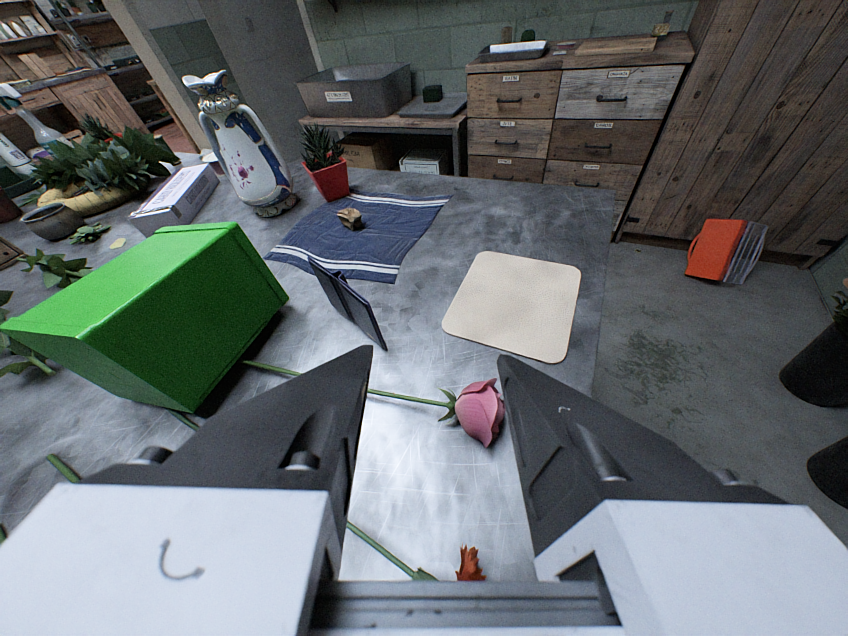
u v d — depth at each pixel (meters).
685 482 0.062
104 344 0.253
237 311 0.370
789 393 1.125
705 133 1.271
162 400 0.320
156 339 0.290
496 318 0.392
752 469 0.984
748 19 1.021
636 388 1.207
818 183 1.236
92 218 0.777
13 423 0.379
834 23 0.959
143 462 0.053
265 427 0.065
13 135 4.181
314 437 0.067
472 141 1.703
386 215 0.605
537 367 0.342
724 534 0.052
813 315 1.327
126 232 0.699
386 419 0.323
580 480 0.061
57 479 0.323
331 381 0.085
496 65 1.401
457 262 0.482
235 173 0.590
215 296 0.343
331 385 0.083
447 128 1.675
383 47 1.986
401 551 0.247
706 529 0.052
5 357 0.463
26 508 0.307
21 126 4.221
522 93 1.441
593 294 0.404
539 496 0.079
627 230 1.698
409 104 1.877
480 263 0.469
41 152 4.094
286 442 0.061
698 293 1.482
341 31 2.023
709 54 1.112
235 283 0.366
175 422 0.352
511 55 1.387
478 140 1.685
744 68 1.101
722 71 1.129
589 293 0.406
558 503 0.069
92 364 0.287
